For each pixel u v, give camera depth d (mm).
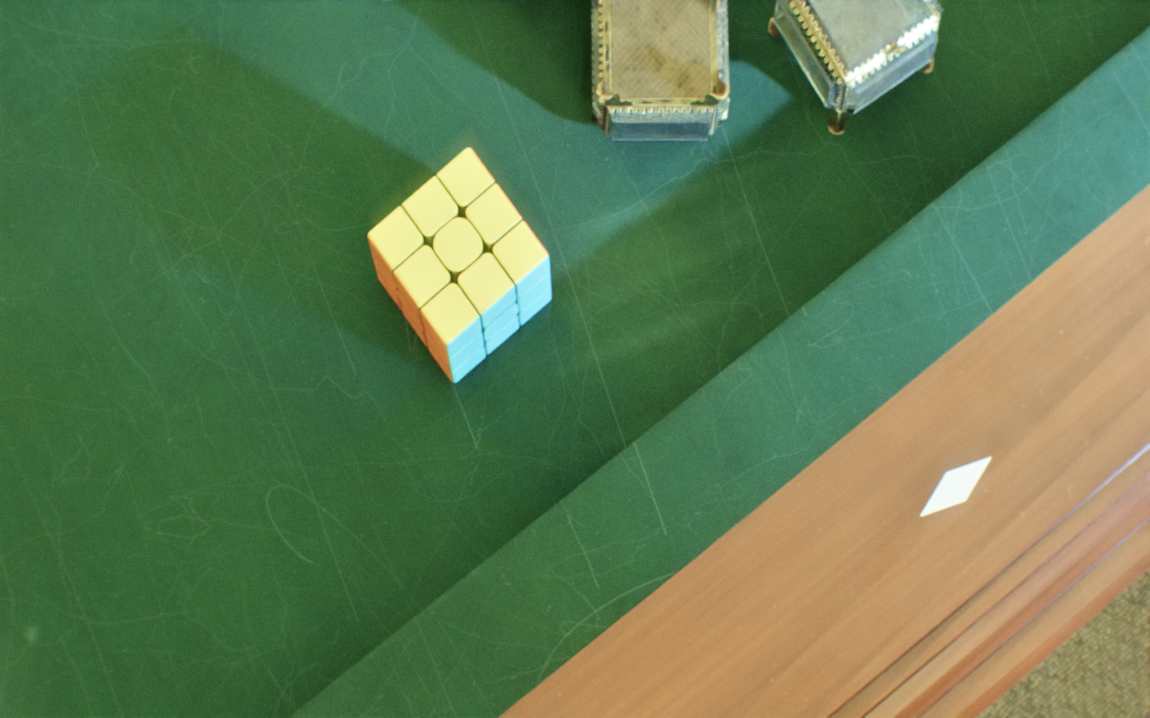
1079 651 1852
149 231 1132
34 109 1146
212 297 1125
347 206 1134
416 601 1092
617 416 1111
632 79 1107
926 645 1048
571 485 1103
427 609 1052
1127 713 1841
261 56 1151
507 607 1049
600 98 1107
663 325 1120
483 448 1108
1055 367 1072
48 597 1093
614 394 1113
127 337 1120
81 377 1116
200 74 1149
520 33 1153
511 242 1070
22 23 1156
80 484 1105
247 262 1128
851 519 1057
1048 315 1077
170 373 1116
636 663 1044
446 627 1048
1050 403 1068
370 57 1151
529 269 1068
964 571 1052
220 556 1097
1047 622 1064
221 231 1132
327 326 1121
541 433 1109
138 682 1084
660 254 1128
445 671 1043
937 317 1077
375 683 1043
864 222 1131
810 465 1063
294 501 1103
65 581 1095
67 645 1088
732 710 1039
